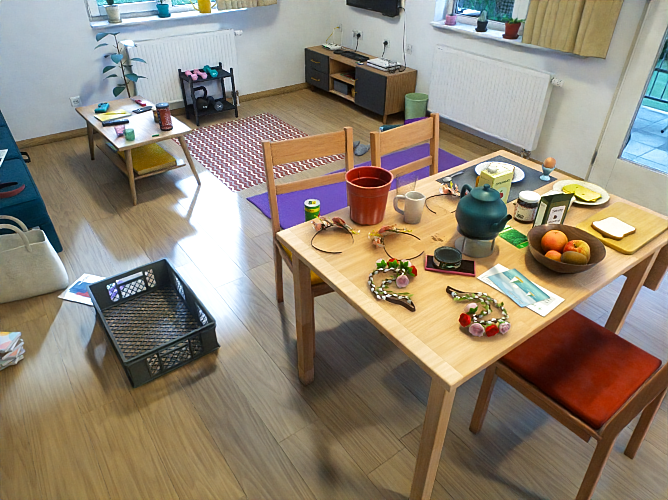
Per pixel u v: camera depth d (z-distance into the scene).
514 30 3.465
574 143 3.420
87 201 3.319
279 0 4.724
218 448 1.808
